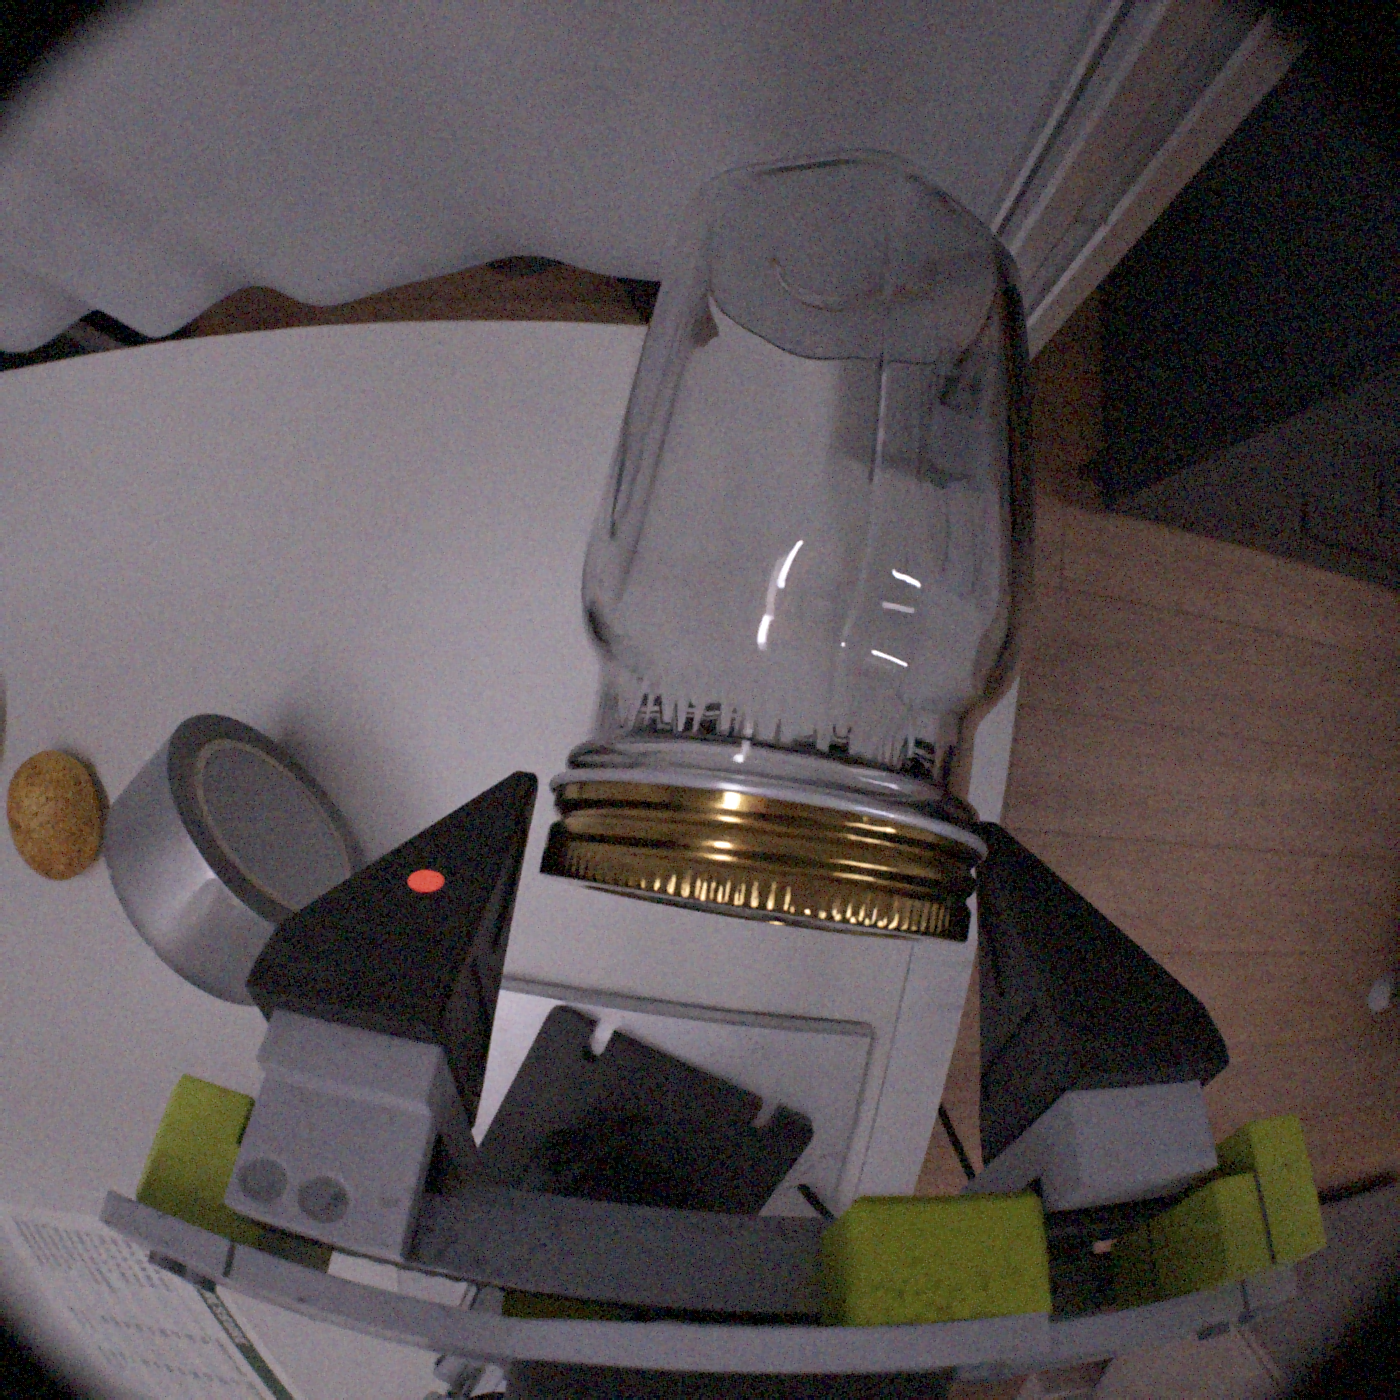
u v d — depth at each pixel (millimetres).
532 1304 94
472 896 110
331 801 357
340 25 169
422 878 112
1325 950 1119
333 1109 85
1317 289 491
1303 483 708
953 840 115
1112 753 1139
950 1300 65
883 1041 348
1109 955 109
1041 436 1131
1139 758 1136
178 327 357
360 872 111
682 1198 313
